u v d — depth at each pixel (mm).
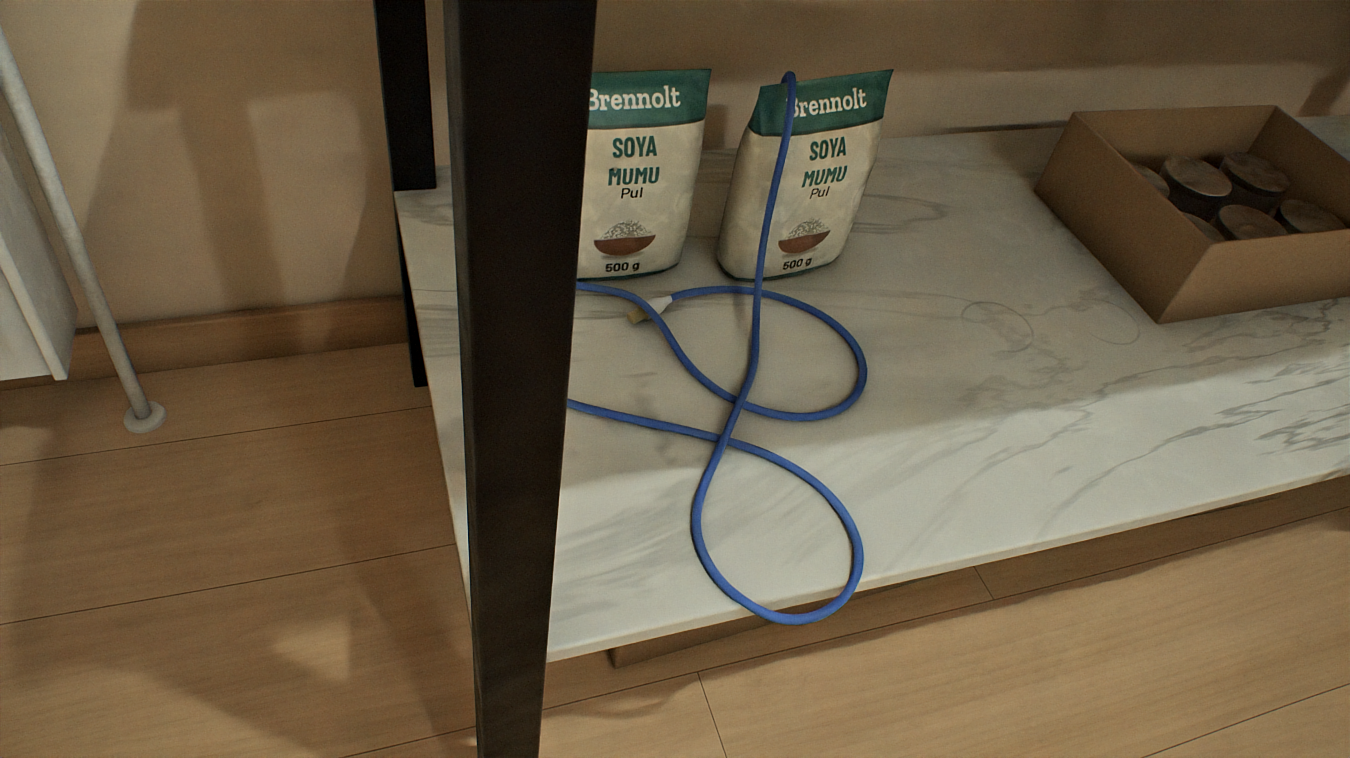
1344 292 952
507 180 295
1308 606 1018
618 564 617
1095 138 922
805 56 1004
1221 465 760
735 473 685
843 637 916
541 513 439
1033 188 1023
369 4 823
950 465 720
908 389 773
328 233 984
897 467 711
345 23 828
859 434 729
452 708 815
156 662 805
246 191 919
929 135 1075
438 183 884
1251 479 753
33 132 725
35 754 737
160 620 833
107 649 806
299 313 1032
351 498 951
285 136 889
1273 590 1027
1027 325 853
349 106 887
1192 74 1207
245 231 951
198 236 939
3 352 820
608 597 599
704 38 951
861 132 771
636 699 843
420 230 832
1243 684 937
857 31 1002
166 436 974
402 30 758
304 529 919
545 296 337
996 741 861
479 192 295
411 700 815
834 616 931
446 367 720
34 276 802
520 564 466
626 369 745
